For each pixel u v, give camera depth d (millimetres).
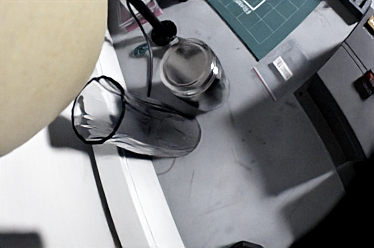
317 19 268
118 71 444
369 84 120
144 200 224
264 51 307
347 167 126
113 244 185
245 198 203
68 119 321
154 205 230
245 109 283
